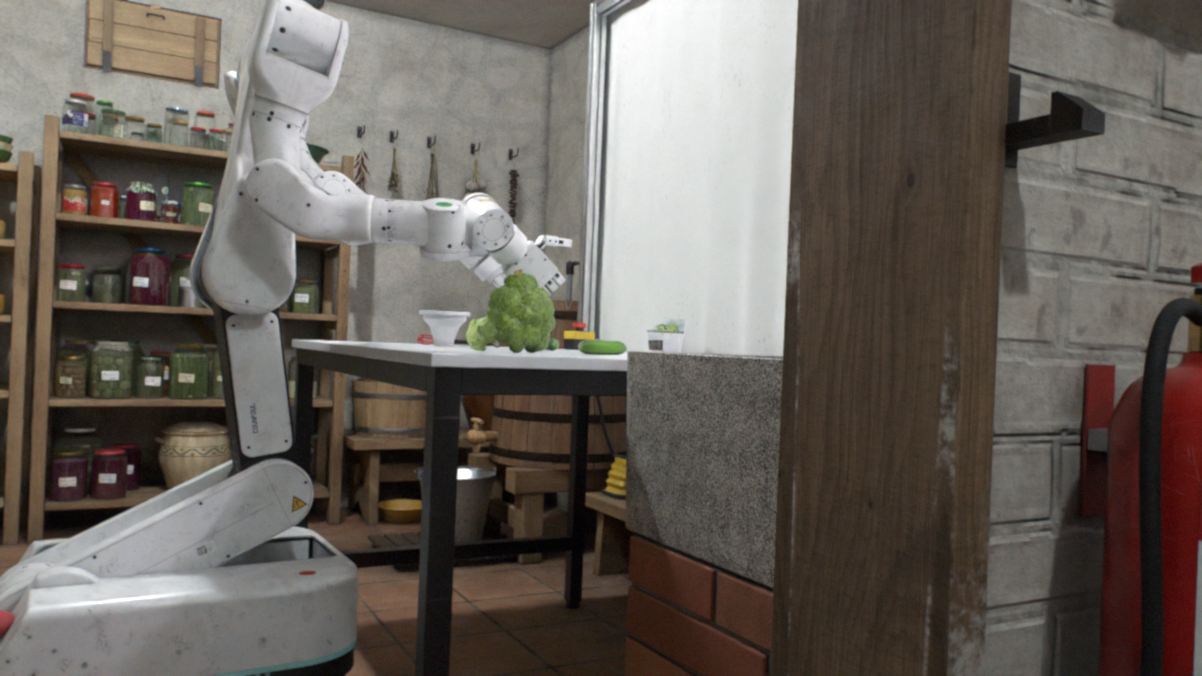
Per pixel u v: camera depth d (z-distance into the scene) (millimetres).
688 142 2355
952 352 738
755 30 2107
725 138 2200
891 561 788
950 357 740
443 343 2090
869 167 827
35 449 3259
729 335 2164
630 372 1358
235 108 1919
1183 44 897
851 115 850
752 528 1094
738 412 1121
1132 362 866
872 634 804
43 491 3273
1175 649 702
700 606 1184
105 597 1419
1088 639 839
